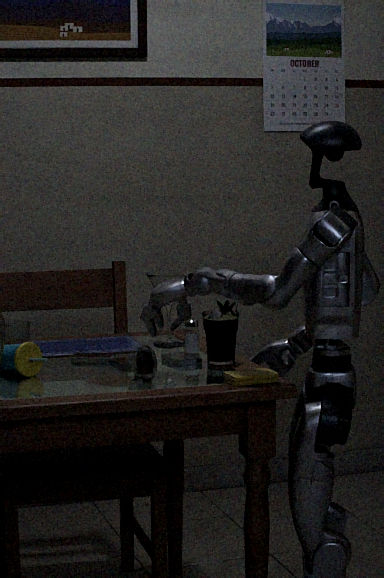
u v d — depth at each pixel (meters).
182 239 4.188
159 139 4.118
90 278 3.407
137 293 4.163
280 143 4.254
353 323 2.619
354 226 2.524
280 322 4.339
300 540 2.627
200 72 4.132
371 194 4.387
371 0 4.293
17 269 4.024
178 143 4.140
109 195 4.089
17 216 4.002
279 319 4.336
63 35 3.962
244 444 2.634
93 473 3.020
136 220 4.129
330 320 2.616
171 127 4.126
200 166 4.175
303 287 2.638
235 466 4.343
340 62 4.281
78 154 4.039
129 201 4.113
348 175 4.349
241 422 2.622
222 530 3.875
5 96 3.939
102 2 3.987
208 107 4.157
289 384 2.594
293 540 3.766
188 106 4.135
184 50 4.105
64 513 4.060
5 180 3.974
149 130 4.103
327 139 2.593
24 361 2.683
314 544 2.616
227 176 4.209
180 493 3.298
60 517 4.016
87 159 4.050
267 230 4.280
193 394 2.518
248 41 4.171
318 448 2.623
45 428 2.490
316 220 2.505
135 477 3.065
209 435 2.603
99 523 3.955
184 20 4.091
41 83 3.970
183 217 4.179
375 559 3.574
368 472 4.517
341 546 2.612
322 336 2.637
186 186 4.168
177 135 4.136
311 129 2.614
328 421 2.567
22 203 4.002
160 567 3.106
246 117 4.204
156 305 2.756
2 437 2.464
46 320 4.077
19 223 4.007
